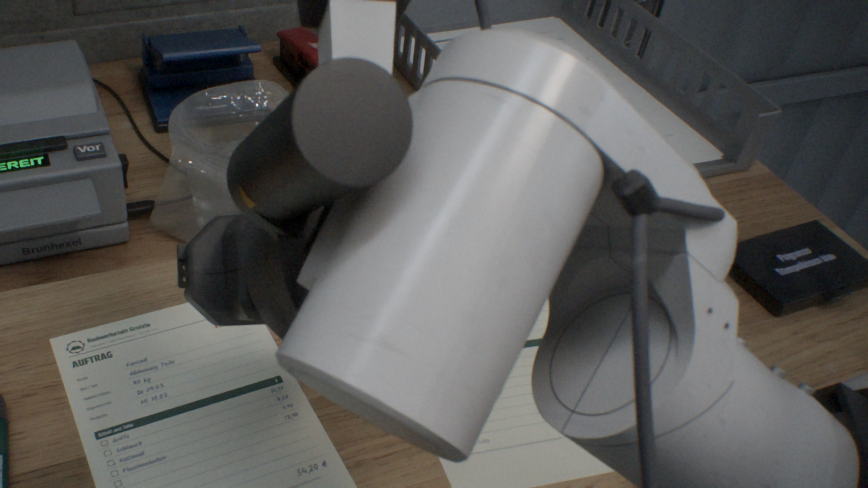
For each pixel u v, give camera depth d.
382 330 0.235
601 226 0.302
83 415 0.569
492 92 0.249
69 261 0.679
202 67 0.851
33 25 0.865
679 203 0.261
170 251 0.693
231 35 0.851
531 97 0.246
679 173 0.269
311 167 0.228
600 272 0.315
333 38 0.343
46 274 0.667
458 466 0.554
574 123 0.248
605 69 0.938
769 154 1.381
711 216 0.269
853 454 0.329
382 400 0.230
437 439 0.236
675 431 0.285
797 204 0.783
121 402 0.578
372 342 0.234
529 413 0.589
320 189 0.241
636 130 0.259
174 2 0.898
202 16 0.919
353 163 0.230
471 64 0.256
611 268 0.310
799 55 1.252
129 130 0.818
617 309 0.313
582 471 0.556
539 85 0.247
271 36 0.963
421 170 0.248
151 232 0.710
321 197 0.252
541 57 0.249
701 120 0.866
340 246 0.258
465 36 0.266
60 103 0.677
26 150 0.641
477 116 0.248
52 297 0.649
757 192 0.793
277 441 0.561
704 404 0.284
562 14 1.035
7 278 0.661
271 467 0.546
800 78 1.258
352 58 0.231
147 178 0.764
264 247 0.338
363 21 0.345
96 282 0.663
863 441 0.335
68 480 0.532
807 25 1.217
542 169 0.244
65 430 0.560
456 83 0.256
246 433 0.564
